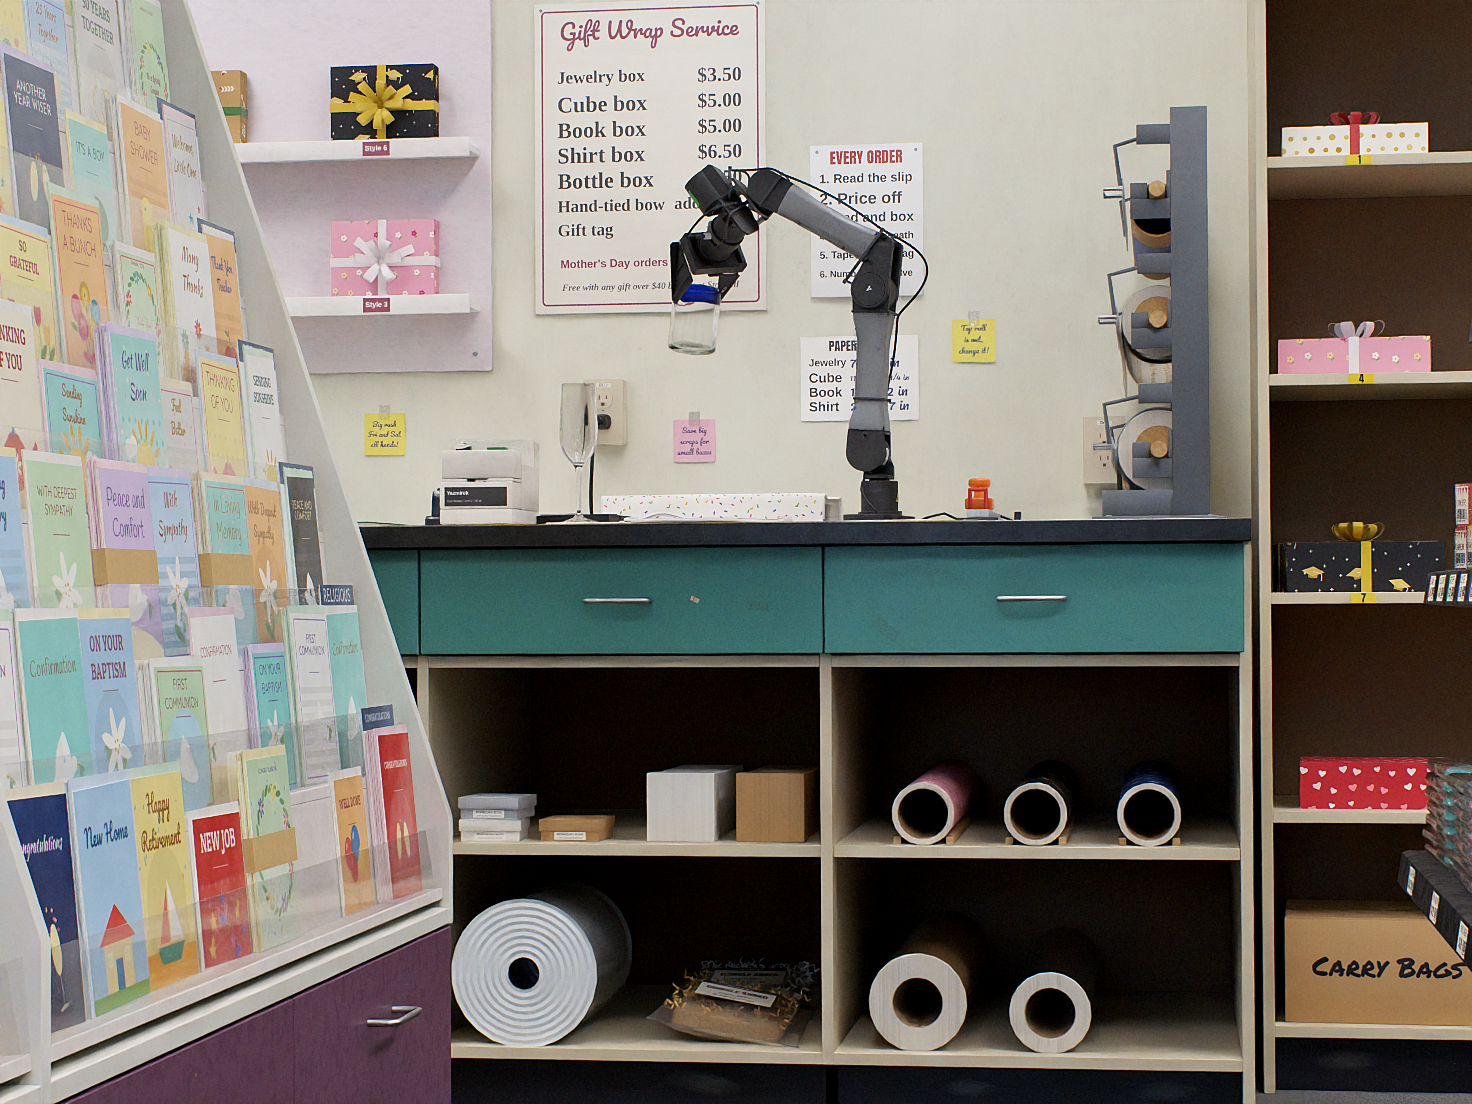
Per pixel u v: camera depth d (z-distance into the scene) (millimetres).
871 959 4975
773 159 5192
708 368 5203
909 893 5123
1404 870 3077
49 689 2350
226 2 5335
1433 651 4998
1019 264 5124
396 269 5231
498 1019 4496
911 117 5157
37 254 2708
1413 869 2977
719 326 5202
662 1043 4502
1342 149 4709
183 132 3270
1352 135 4706
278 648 2972
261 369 3246
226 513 2941
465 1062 4540
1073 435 5105
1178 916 5053
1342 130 4710
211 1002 2522
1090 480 5056
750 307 5187
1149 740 5066
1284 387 4710
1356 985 4666
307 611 3085
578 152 5238
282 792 2822
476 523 4540
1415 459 5008
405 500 5281
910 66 5159
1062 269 5113
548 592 4457
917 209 5146
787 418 5181
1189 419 4357
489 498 4536
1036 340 5118
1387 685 5008
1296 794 5028
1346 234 5032
